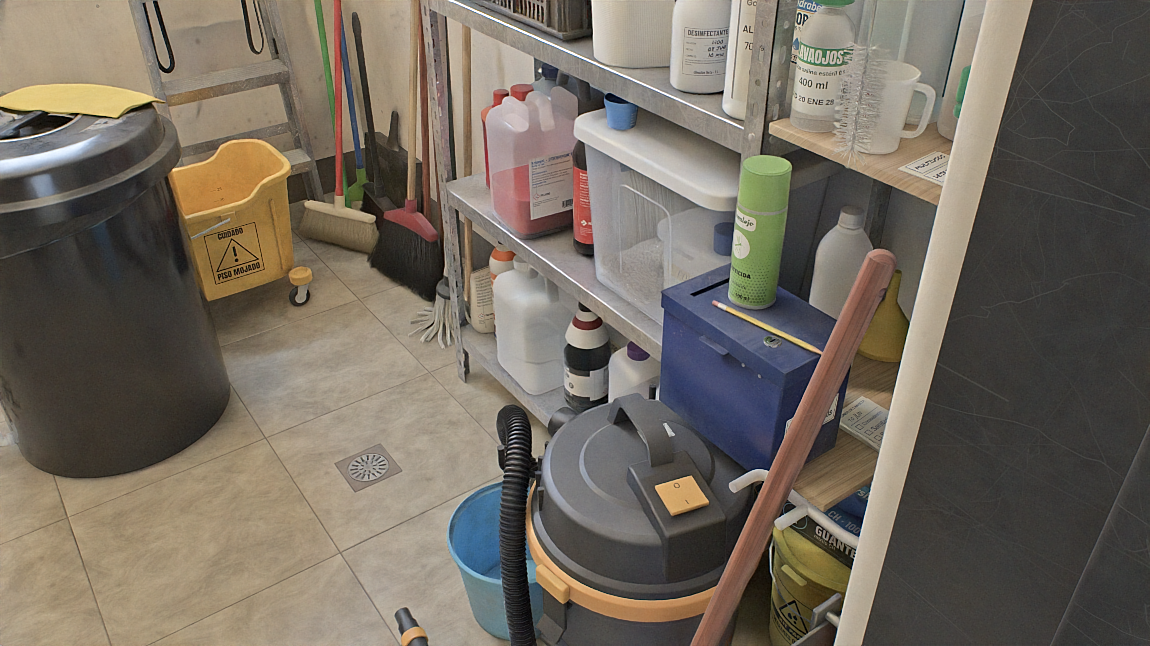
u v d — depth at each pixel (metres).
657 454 1.285
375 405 2.386
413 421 2.331
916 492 0.348
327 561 1.953
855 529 1.534
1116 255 0.254
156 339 2.074
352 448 2.248
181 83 2.765
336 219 3.048
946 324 0.310
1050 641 0.319
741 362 1.193
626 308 1.707
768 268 1.209
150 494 2.124
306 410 2.372
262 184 2.524
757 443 1.224
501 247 2.192
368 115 2.952
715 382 1.256
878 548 0.392
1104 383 0.270
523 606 1.409
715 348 1.208
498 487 1.852
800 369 1.141
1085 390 0.276
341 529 2.027
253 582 1.908
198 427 2.262
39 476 2.178
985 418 0.310
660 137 1.550
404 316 2.733
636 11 1.412
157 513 2.074
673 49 1.353
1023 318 0.285
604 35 1.461
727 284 1.299
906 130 1.109
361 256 3.033
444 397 2.410
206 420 2.284
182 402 2.193
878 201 1.464
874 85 1.030
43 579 1.920
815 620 1.228
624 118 1.561
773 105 1.211
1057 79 0.251
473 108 2.607
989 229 0.284
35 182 1.761
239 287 2.661
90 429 2.085
